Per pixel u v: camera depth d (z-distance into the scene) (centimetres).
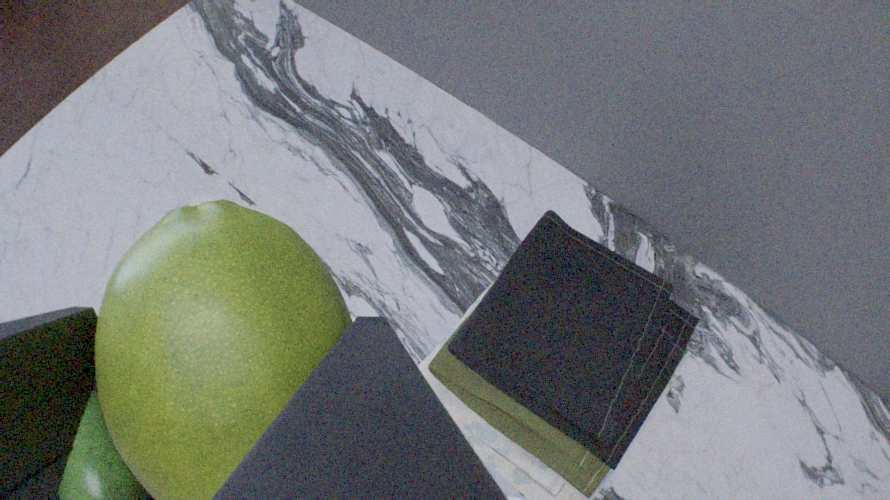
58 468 10.8
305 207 54.2
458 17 53.7
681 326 52.5
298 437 6.2
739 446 48.3
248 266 11.6
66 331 11.6
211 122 57.3
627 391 47.9
